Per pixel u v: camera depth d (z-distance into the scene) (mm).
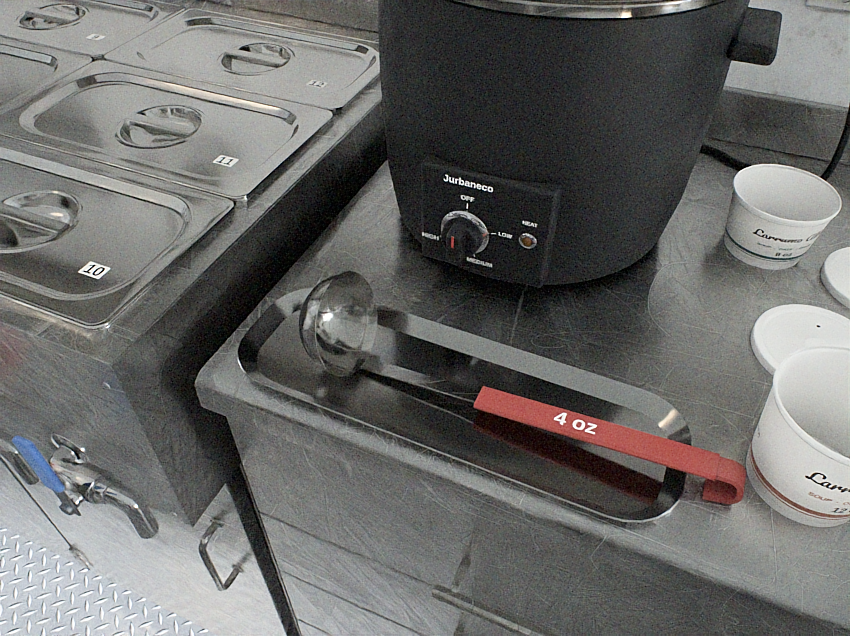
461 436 489
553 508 452
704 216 680
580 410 506
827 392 460
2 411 634
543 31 424
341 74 789
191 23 887
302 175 638
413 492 532
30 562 1337
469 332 565
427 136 519
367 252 639
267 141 682
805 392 463
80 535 1075
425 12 457
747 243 614
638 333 564
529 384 523
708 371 535
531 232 522
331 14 882
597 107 456
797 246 598
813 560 424
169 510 626
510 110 466
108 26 888
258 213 594
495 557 548
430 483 483
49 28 881
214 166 649
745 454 480
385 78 545
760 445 441
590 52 430
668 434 489
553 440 486
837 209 588
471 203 527
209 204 592
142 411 515
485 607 538
